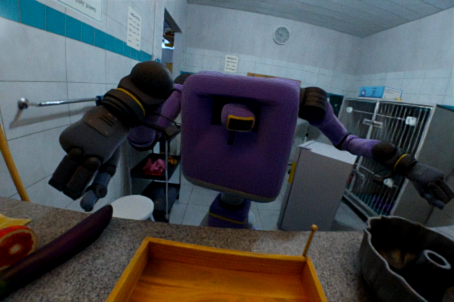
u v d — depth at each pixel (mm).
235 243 372
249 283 277
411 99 1911
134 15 1162
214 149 613
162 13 1682
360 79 2842
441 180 324
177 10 2141
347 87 3069
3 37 417
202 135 624
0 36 410
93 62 853
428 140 1285
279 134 519
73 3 641
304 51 2870
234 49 2824
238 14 2662
